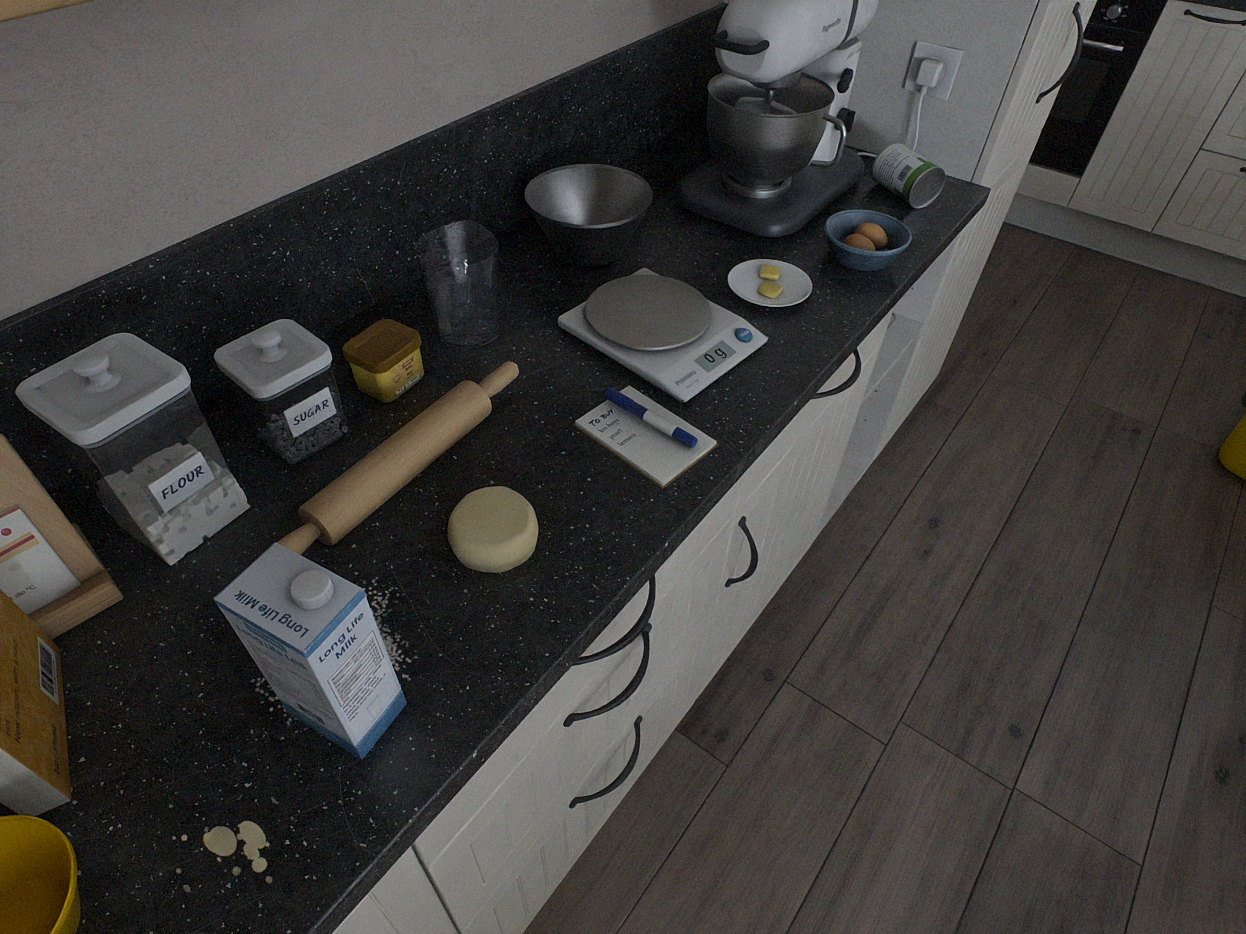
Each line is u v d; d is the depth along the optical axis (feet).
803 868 4.759
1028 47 4.159
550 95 4.061
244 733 2.241
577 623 2.513
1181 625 6.010
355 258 3.523
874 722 5.425
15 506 2.348
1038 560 6.434
